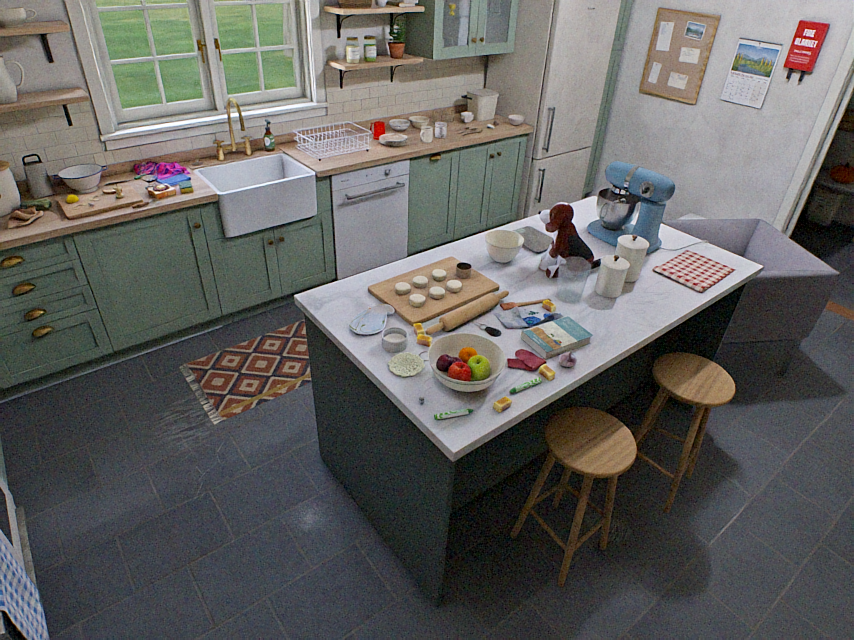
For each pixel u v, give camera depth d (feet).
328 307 6.623
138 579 6.729
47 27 7.882
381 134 12.200
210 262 10.159
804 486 8.239
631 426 9.225
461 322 6.313
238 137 11.234
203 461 8.323
